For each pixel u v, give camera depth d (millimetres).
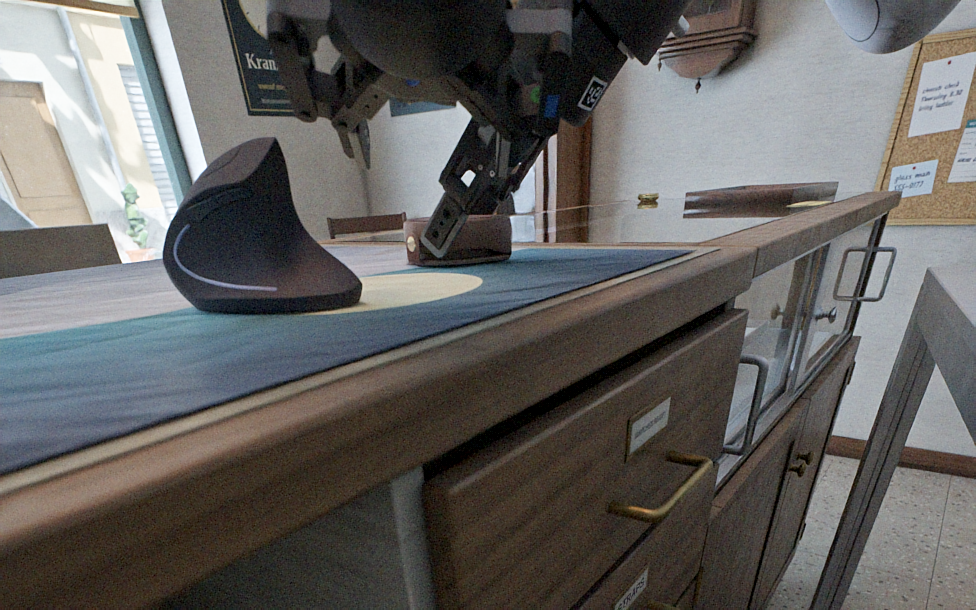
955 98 1696
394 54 229
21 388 213
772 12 1833
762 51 1892
